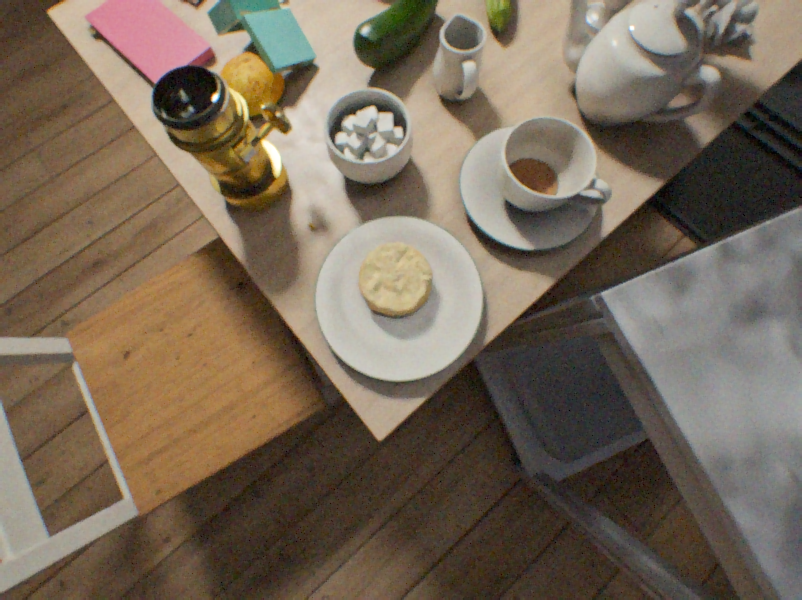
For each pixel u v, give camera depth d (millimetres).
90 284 1111
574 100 370
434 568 902
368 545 916
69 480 965
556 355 790
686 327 296
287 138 363
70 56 1351
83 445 987
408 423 992
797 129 751
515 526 922
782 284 305
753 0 370
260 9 349
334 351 290
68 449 985
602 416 755
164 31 384
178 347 602
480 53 322
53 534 932
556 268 323
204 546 920
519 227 321
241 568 907
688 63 285
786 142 780
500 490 945
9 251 1151
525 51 388
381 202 342
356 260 318
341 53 391
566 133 296
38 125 1269
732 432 275
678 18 272
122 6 394
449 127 364
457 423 990
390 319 305
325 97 375
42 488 960
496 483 949
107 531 493
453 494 943
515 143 311
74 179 1209
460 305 305
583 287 1087
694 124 361
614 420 753
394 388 297
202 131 239
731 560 282
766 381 284
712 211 1013
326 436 986
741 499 263
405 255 295
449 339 296
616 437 744
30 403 1019
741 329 295
